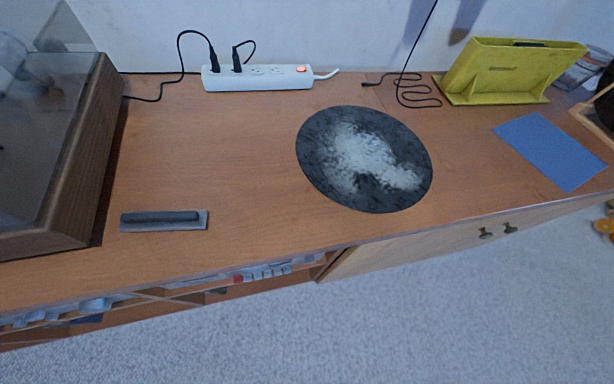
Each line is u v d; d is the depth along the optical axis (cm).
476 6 57.5
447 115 55.1
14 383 76.7
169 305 85.4
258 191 37.4
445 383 92.2
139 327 88.8
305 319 97.6
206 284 58.2
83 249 29.5
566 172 49.8
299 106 49.8
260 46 54.1
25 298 26.1
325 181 39.4
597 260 132.7
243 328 93.1
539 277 122.2
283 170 40.2
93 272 28.3
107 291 28.0
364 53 61.7
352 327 98.4
